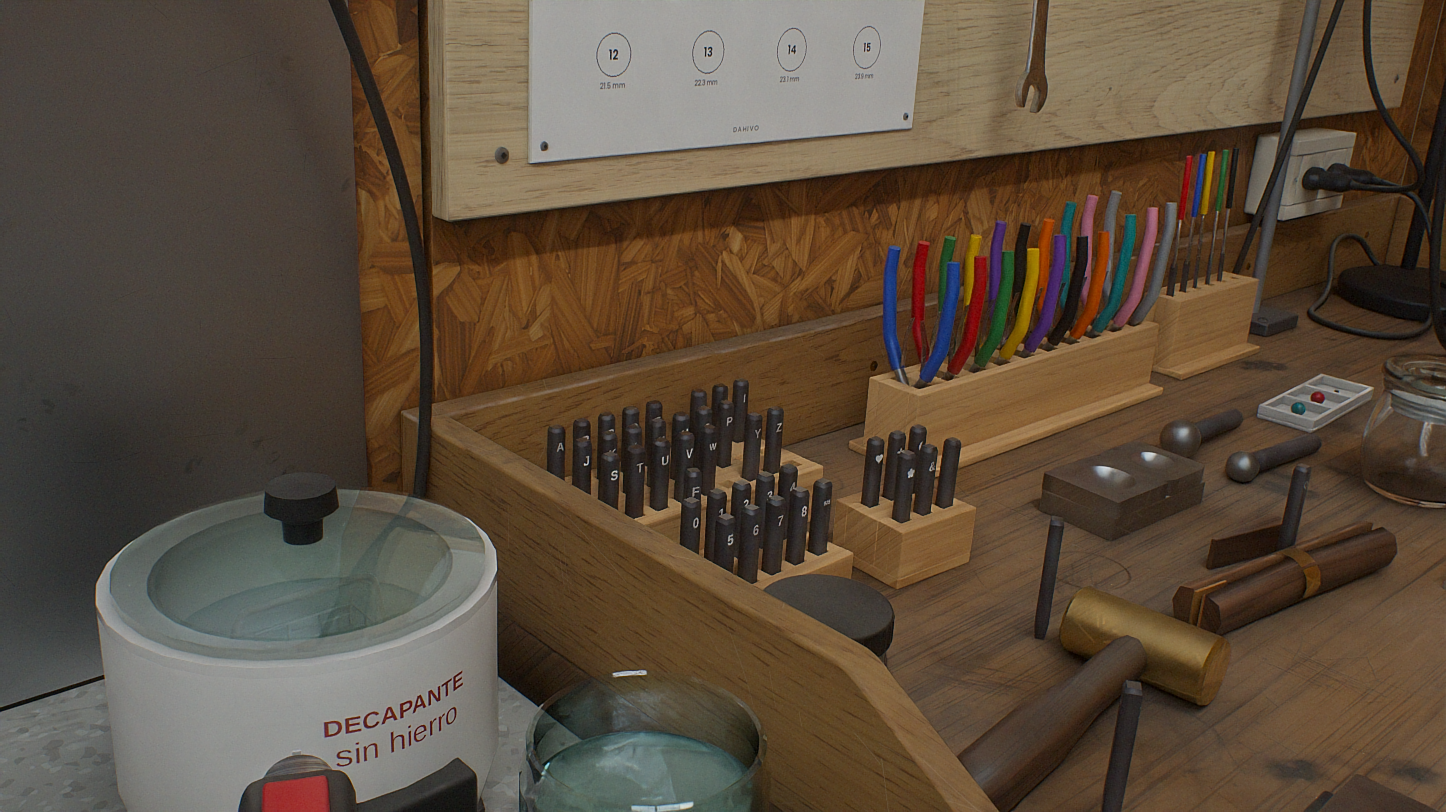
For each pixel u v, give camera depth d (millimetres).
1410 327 1201
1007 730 510
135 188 536
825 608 519
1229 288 1053
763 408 815
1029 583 682
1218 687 586
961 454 830
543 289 699
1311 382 1000
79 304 534
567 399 705
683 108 702
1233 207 1208
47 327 528
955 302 777
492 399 677
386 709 434
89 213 527
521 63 628
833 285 858
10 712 561
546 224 688
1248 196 1214
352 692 425
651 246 742
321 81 577
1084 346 907
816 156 785
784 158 767
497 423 678
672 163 710
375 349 641
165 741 429
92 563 569
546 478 587
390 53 601
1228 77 1095
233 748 423
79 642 575
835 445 848
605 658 563
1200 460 860
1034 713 521
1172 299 1008
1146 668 582
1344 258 1365
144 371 560
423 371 620
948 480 684
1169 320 1013
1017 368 856
